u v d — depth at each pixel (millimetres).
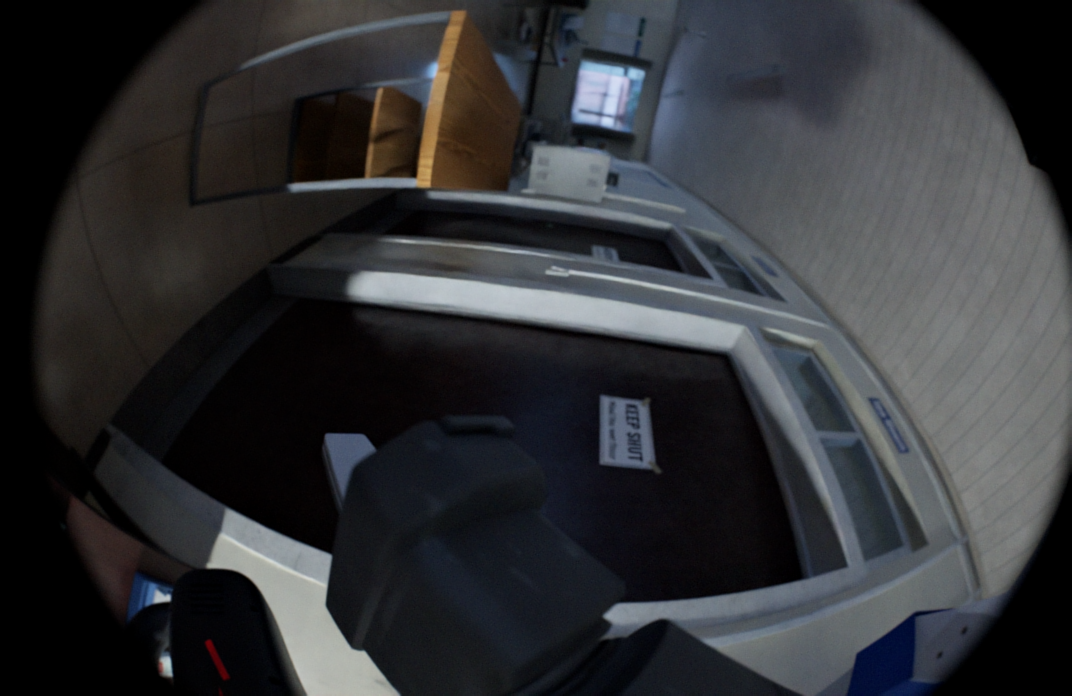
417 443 75
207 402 727
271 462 661
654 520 734
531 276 1277
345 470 112
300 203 1247
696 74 3630
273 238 1139
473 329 1223
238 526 390
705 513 756
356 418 837
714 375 1207
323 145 1172
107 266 335
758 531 713
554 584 65
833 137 1363
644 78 5628
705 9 2851
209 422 679
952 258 713
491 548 69
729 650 362
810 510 680
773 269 1944
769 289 1721
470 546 67
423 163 633
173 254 611
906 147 821
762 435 985
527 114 6466
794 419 856
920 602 327
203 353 846
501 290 1202
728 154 2902
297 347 1005
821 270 1654
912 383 945
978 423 556
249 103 652
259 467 638
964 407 641
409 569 57
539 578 66
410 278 1181
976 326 610
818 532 620
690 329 1264
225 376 827
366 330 1134
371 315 1208
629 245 2176
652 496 788
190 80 323
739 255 2096
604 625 69
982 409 548
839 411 1043
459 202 2277
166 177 459
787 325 1319
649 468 856
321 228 1485
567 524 707
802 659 315
